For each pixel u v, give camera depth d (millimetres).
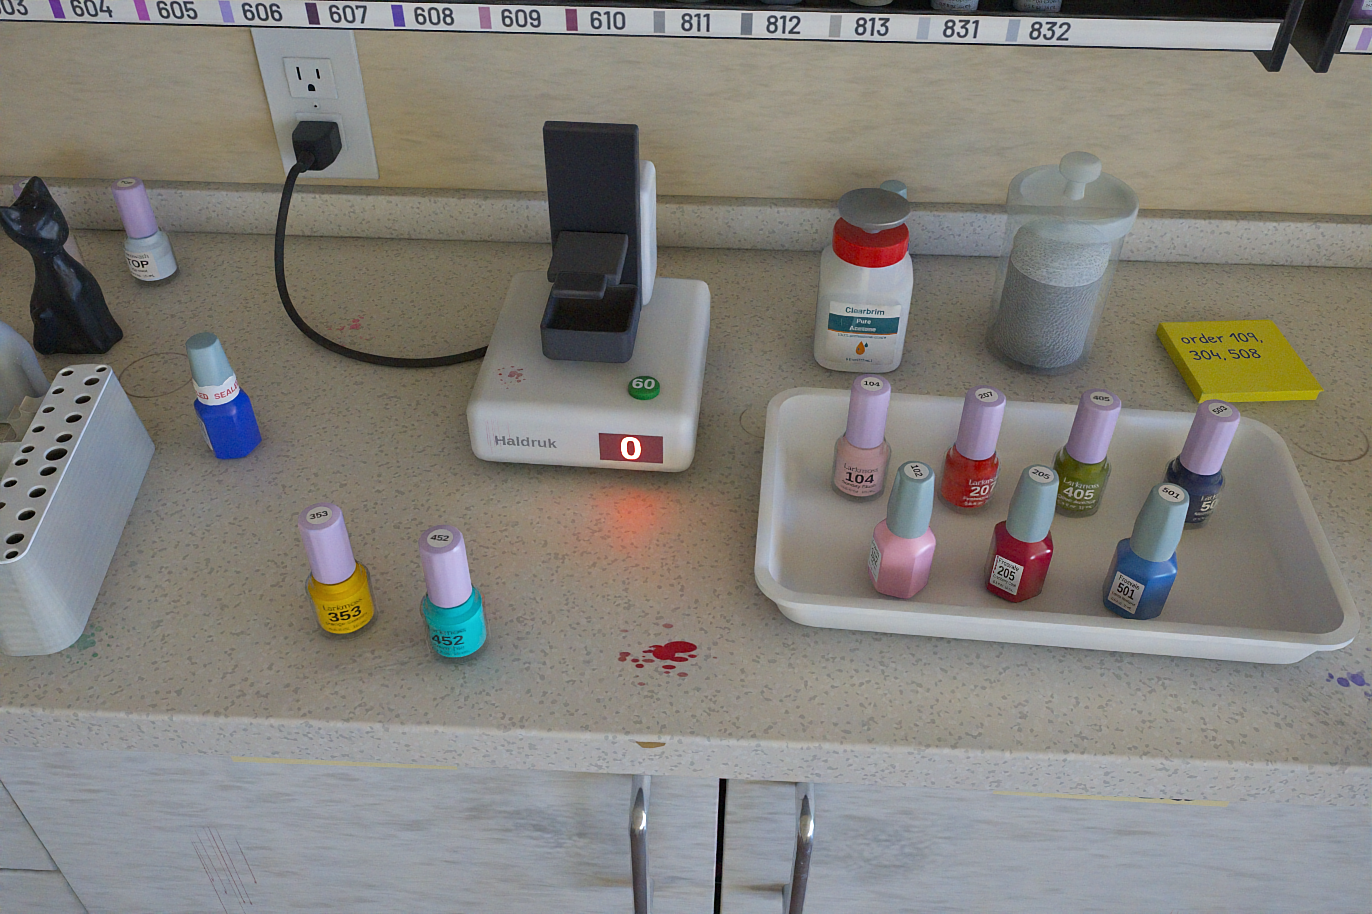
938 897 684
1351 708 568
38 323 751
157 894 727
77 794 656
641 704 567
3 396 709
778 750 554
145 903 735
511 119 834
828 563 634
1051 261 716
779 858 664
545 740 558
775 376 762
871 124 824
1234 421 609
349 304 821
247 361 771
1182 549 643
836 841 650
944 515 662
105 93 837
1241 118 808
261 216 878
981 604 612
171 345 784
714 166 851
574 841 663
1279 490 643
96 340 767
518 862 681
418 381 756
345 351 771
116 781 645
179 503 670
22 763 638
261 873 704
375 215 873
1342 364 775
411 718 561
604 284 637
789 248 874
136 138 859
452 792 636
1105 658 590
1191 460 630
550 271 647
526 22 712
